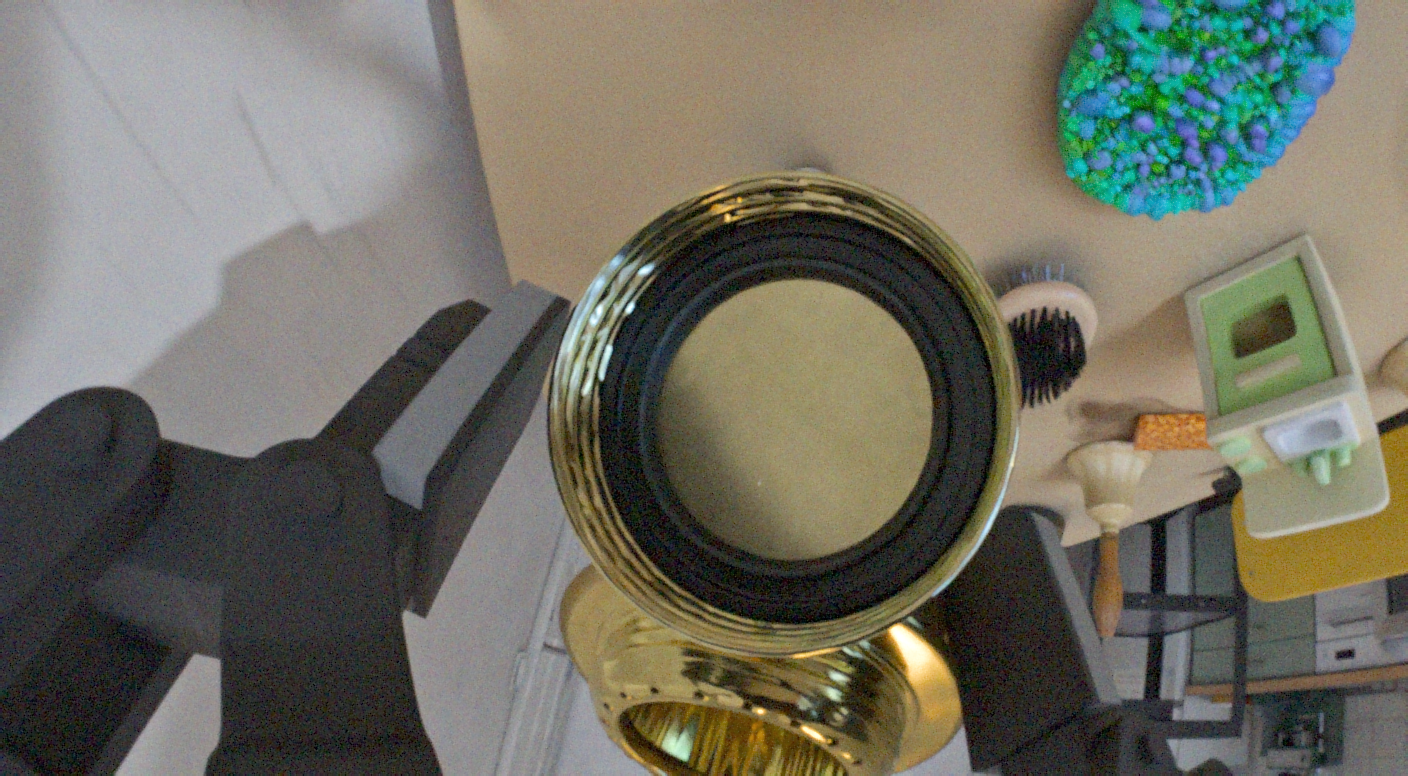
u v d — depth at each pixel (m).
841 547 0.074
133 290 0.131
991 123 0.229
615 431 0.082
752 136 0.269
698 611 0.070
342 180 0.242
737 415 0.080
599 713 0.087
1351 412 0.179
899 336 0.075
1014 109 0.219
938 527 0.068
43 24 0.066
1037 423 0.450
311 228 0.230
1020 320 0.281
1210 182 0.190
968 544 0.057
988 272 0.314
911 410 0.074
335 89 0.209
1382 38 0.118
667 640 0.080
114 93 0.099
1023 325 0.280
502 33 0.232
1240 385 0.224
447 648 0.586
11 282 0.081
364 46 0.216
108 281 0.119
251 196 0.181
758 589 0.074
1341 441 0.194
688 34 0.223
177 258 0.149
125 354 0.133
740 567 0.074
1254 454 0.232
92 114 0.094
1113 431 0.432
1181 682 1.822
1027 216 0.270
